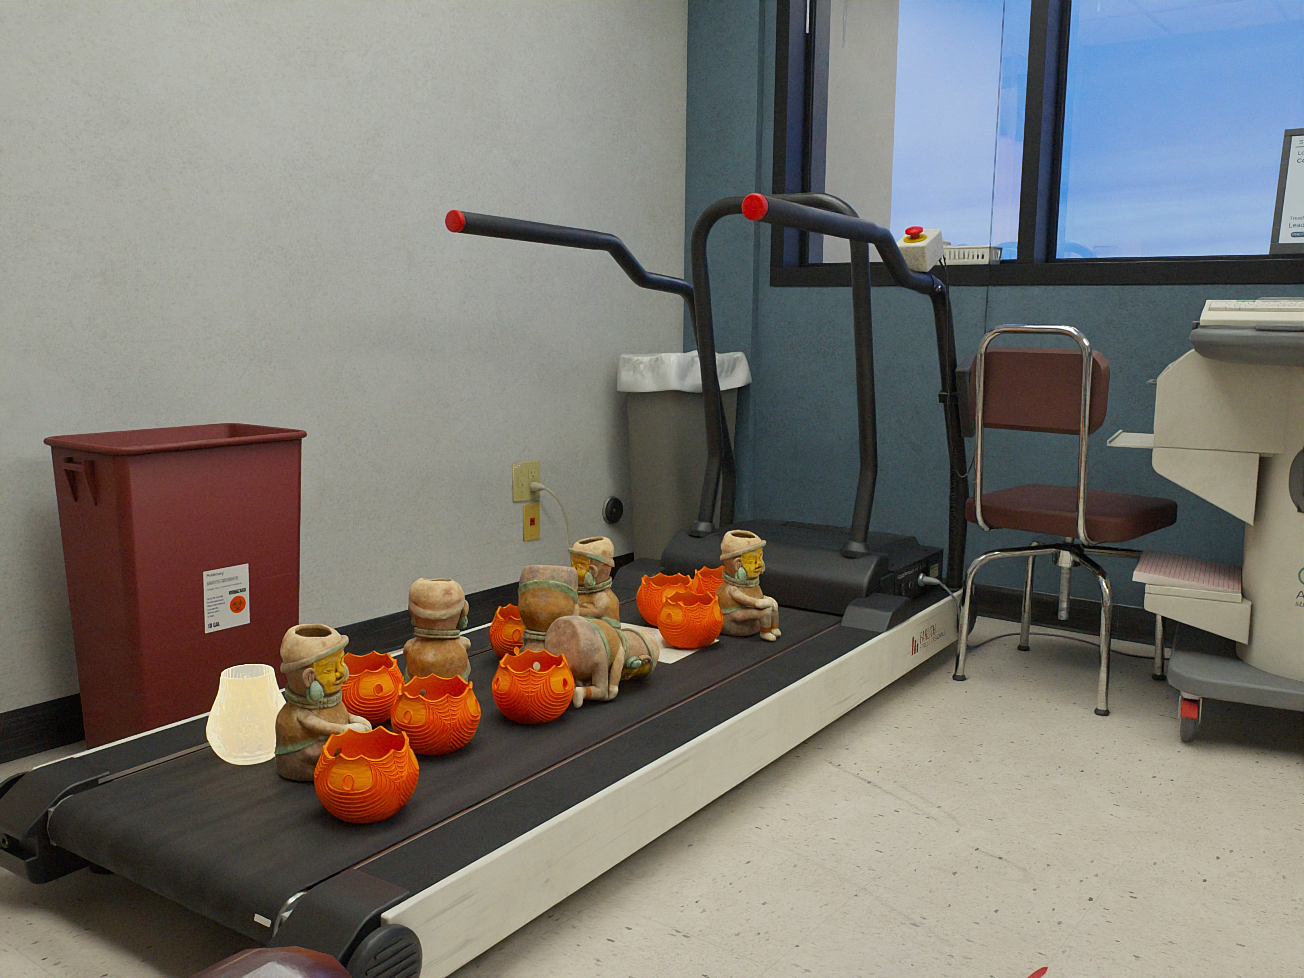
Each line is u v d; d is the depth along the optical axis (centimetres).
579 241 273.8
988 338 263.1
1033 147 323.8
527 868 159.0
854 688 249.5
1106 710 261.9
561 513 356.0
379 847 156.1
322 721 174.8
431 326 306.3
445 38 300.5
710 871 186.4
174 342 248.3
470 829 160.8
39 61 220.6
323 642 175.6
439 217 304.8
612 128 357.6
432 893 143.4
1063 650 313.5
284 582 235.3
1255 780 226.1
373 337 291.2
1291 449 233.8
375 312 290.9
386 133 288.2
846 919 172.1
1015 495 281.4
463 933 149.0
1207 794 219.1
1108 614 259.7
